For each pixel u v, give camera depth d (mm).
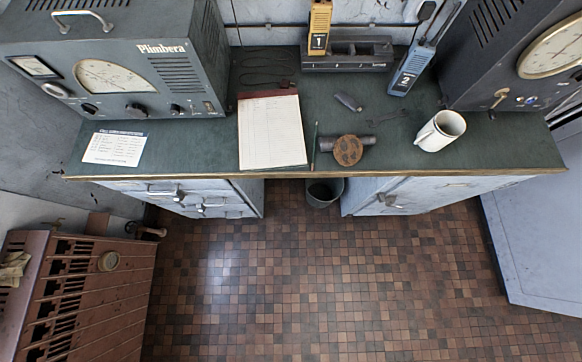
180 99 535
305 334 1198
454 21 582
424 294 1264
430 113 631
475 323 1217
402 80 591
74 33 387
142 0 415
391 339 1192
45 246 632
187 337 1189
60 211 804
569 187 929
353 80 667
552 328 1208
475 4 513
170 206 968
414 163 581
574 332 1201
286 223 1390
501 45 453
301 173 568
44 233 642
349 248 1344
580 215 892
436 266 1313
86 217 912
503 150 595
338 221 1396
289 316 1226
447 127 569
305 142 592
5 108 646
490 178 671
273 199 1438
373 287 1275
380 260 1323
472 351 1174
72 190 859
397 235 1370
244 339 1189
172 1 414
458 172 580
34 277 603
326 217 1403
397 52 705
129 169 570
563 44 406
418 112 632
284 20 635
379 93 652
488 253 1338
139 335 1033
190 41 390
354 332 1202
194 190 746
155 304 1239
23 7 411
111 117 596
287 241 1355
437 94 653
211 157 583
